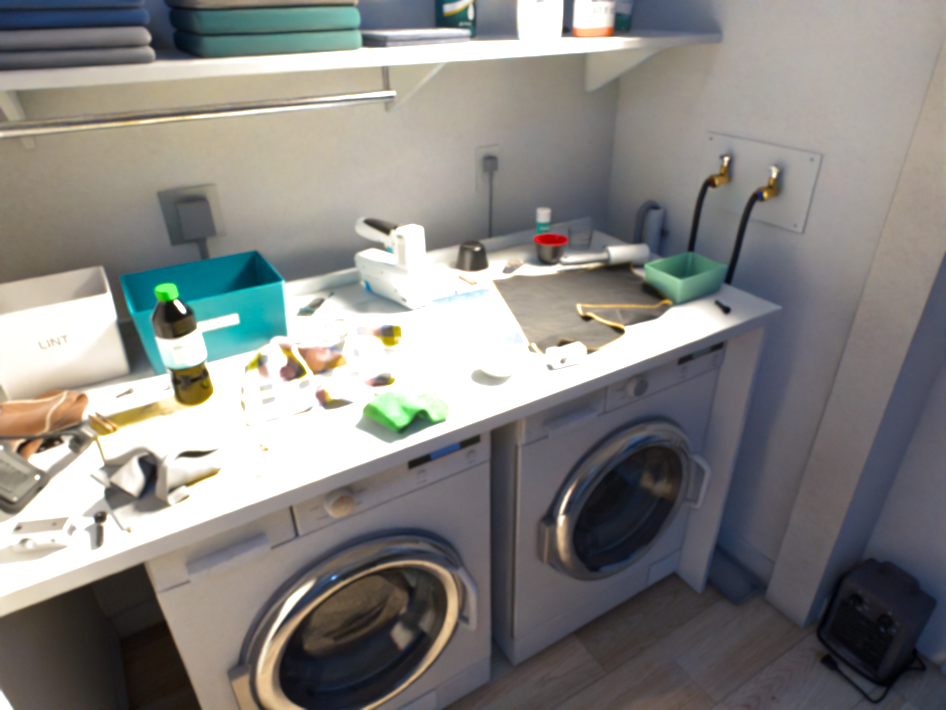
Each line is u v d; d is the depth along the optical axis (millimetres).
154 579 941
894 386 1327
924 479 1525
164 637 1719
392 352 1186
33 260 1245
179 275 1255
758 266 1584
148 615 1729
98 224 1277
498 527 1459
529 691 1577
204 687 1087
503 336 1243
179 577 960
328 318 1324
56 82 881
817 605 1703
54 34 889
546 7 1283
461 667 1485
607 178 1943
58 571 749
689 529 1785
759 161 1496
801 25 1334
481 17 1515
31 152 1171
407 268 1308
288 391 1065
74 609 1356
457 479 1200
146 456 867
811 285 1476
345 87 1418
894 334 1296
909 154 1182
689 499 1619
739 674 1611
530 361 1162
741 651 1666
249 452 938
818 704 1541
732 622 1743
